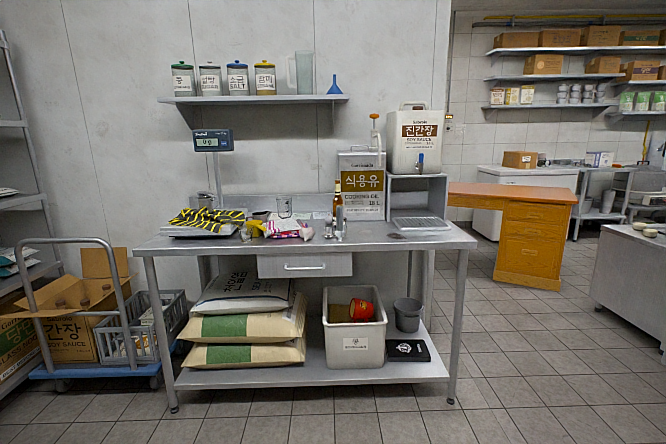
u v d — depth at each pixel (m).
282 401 1.649
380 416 1.552
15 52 1.707
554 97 4.060
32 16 1.666
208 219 1.495
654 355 1.930
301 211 1.928
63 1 1.652
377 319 1.776
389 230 1.530
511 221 2.754
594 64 3.814
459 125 4.104
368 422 1.521
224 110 1.803
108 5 1.661
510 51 3.712
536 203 2.647
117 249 1.921
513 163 3.800
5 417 1.585
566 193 2.764
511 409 1.577
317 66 1.757
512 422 1.508
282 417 1.556
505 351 1.988
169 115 1.804
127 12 1.671
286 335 1.568
